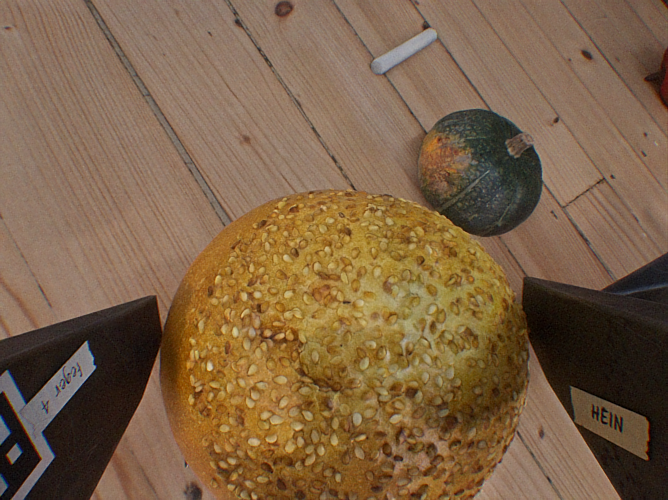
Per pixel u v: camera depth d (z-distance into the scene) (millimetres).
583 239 343
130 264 197
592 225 356
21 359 67
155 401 180
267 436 81
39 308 176
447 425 81
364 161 279
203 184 227
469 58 374
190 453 91
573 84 434
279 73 278
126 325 91
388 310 83
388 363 81
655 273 105
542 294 94
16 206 186
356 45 319
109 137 215
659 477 68
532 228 323
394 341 81
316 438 80
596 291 86
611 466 78
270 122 260
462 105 345
